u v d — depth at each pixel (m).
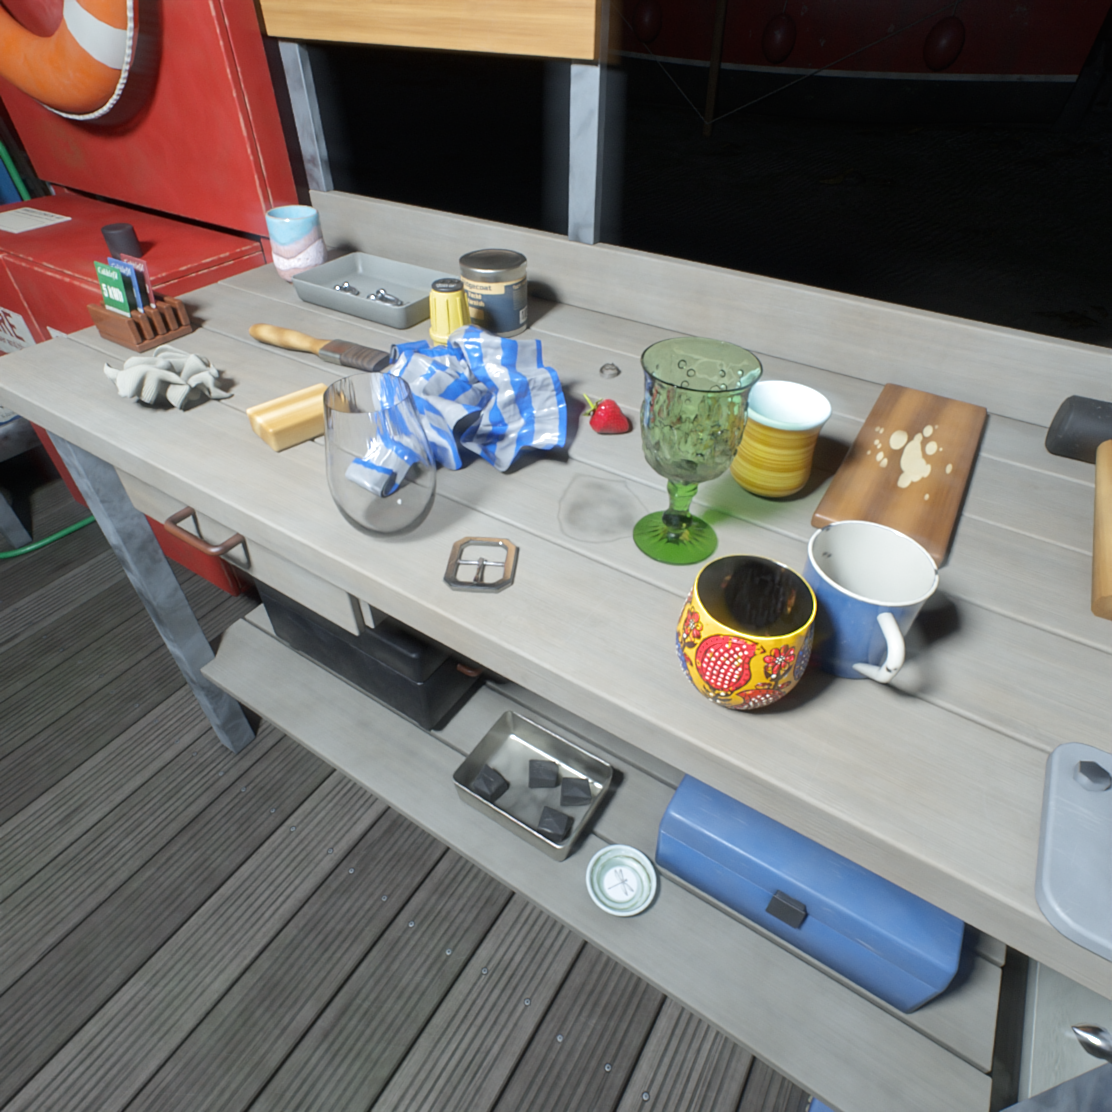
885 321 0.767
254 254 1.241
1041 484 0.659
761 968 0.863
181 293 1.153
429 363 0.723
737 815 0.862
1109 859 0.367
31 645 1.603
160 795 1.317
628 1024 1.036
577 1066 0.996
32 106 1.365
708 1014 0.825
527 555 0.574
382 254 1.133
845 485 0.626
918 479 0.634
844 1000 0.836
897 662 0.410
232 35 1.019
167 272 1.123
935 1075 0.781
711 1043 1.018
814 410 0.609
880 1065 0.787
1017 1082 0.986
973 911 0.382
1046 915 0.354
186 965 1.094
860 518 0.589
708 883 0.906
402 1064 0.998
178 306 0.884
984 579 0.555
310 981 1.077
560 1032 1.028
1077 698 0.466
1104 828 0.380
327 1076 0.986
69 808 1.296
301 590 0.740
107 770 1.357
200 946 1.116
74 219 1.350
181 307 0.888
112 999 1.059
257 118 1.095
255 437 0.714
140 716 1.457
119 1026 1.032
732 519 0.614
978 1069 0.798
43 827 1.267
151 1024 1.034
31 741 1.406
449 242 1.043
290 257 1.004
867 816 0.400
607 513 0.619
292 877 1.201
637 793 1.047
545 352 0.871
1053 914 0.350
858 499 0.610
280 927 1.141
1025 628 0.515
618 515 0.617
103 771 1.355
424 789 1.050
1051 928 0.356
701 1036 1.025
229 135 1.108
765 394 0.625
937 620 0.521
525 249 0.976
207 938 1.125
